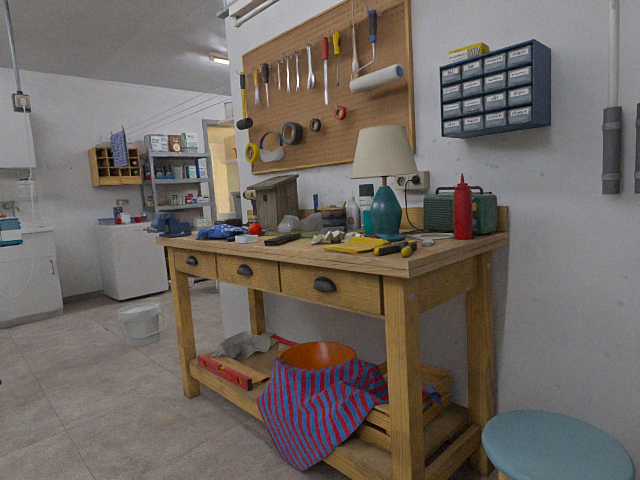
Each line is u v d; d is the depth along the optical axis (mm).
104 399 2247
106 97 4721
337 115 1818
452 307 1596
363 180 1842
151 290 4566
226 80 5033
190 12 3129
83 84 4553
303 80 2010
